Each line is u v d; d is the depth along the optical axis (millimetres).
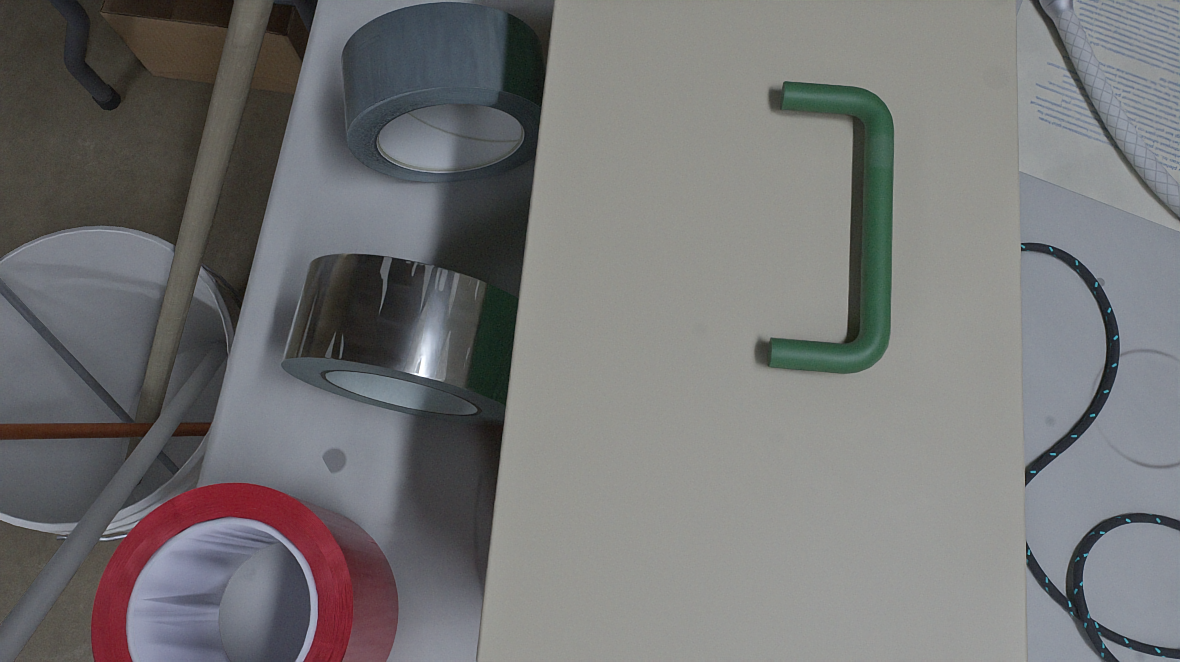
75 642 1249
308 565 444
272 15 1474
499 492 386
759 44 434
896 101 426
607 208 416
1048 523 542
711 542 379
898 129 423
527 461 389
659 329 402
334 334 456
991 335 399
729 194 416
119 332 1213
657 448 389
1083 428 550
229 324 969
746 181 418
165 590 468
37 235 1394
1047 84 610
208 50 1355
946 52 432
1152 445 552
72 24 1220
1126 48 616
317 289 473
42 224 1398
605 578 377
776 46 434
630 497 384
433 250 589
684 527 381
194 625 504
